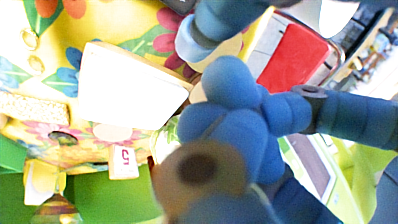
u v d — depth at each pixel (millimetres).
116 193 583
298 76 332
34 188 108
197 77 175
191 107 50
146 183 702
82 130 165
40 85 72
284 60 358
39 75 65
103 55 74
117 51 84
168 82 123
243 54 183
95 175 592
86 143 198
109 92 116
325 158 1406
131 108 147
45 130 114
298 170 1111
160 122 168
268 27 942
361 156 1952
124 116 137
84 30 70
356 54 481
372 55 969
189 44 54
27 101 63
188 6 84
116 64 79
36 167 134
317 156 1469
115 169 208
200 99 204
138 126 151
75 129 154
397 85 1119
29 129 90
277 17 864
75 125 148
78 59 86
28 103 64
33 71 56
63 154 185
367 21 939
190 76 182
